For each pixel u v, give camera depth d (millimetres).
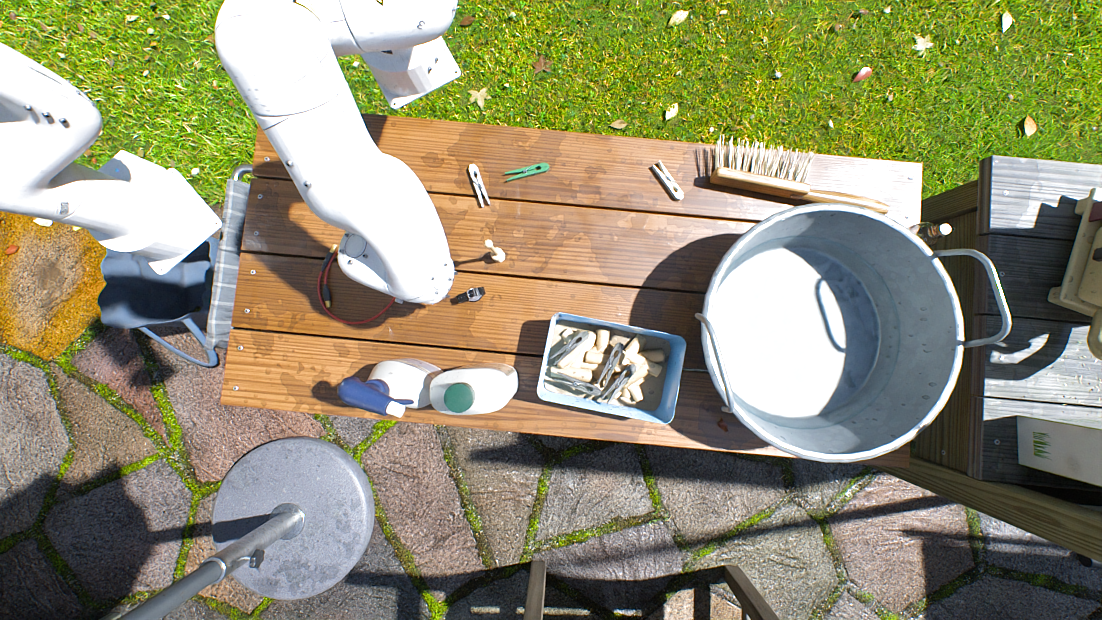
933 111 1575
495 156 773
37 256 1552
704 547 1491
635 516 1501
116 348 1534
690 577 1483
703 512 1499
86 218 609
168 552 1493
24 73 459
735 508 1500
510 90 1588
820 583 1488
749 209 767
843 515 1498
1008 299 688
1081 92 1574
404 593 1485
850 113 1581
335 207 424
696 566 1489
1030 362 682
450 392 548
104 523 1499
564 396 725
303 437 1492
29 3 1607
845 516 1498
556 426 745
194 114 1584
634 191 769
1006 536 1496
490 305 758
